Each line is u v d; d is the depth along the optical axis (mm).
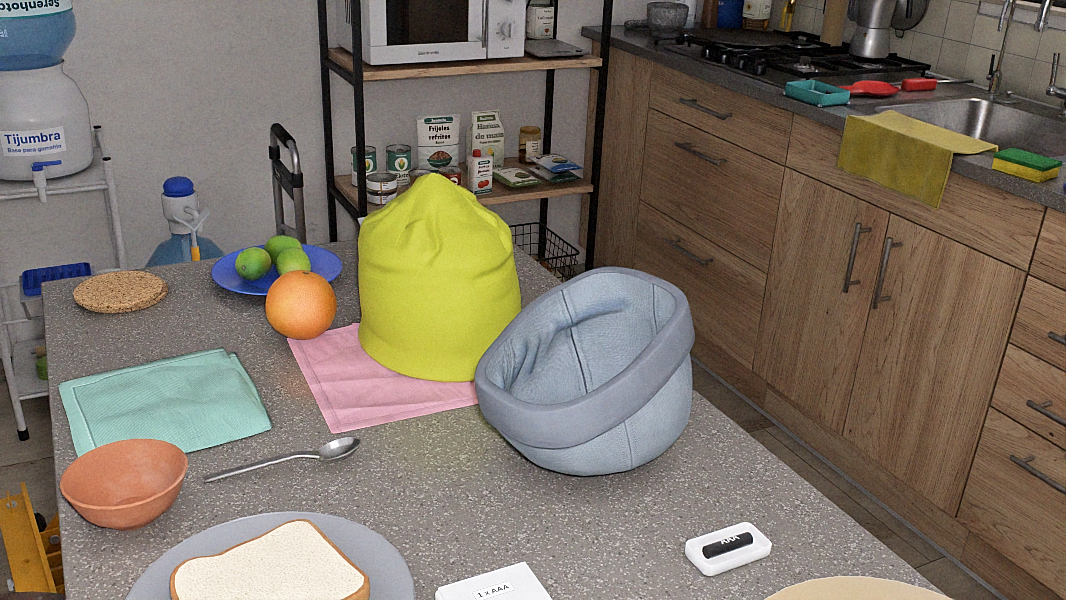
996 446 1895
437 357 956
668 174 2784
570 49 2709
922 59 2592
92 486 755
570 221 3304
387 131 2863
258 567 658
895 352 2100
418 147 2833
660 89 2750
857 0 2691
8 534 1920
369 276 973
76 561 704
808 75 2313
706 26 2970
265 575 651
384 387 952
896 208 2031
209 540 706
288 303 988
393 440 869
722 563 719
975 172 1791
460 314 941
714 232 2629
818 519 790
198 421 865
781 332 2441
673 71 2678
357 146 2480
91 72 2426
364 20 2403
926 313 2004
